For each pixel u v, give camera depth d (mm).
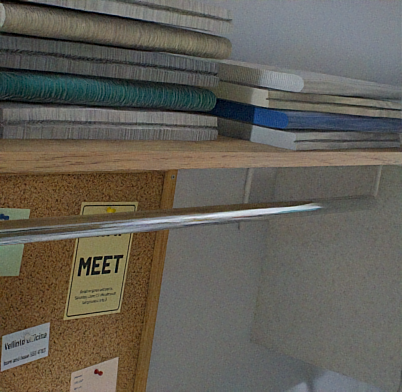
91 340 1455
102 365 1484
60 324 1394
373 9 1934
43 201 1316
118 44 1043
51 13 953
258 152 1135
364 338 1688
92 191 1388
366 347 1686
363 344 1689
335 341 1722
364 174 1676
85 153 908
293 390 2007
